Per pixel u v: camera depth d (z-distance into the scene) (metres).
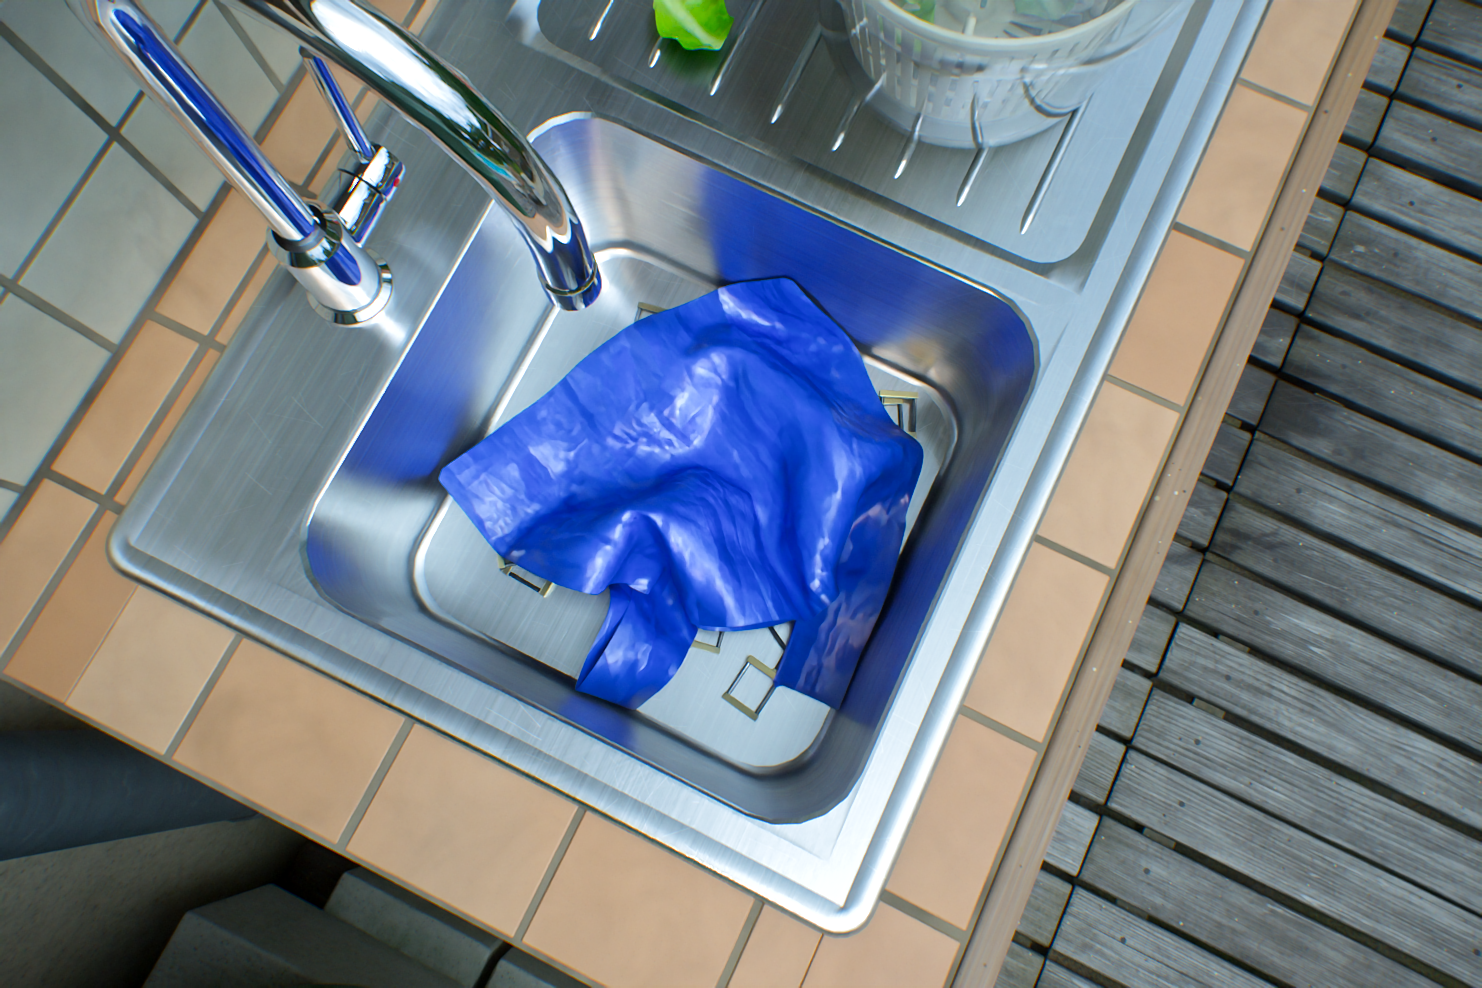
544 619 0.803
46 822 0.687
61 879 0.958
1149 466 0.666
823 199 0.700
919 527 0.816
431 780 0.624
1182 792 1.496
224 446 0.663
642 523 0.739
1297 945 1.455
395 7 0.731
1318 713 1.519
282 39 0.691
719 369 0.812
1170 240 0.697
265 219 0.573
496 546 0.795
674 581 0.755
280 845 1.430
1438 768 1.504
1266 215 0.703
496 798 0.622
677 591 0.760
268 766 0.625
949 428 0.835
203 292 0.687
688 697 0.791
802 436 0.778
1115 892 1.469
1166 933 1.457
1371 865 1.479
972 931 0.610
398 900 1.275
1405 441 1.603
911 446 0.795
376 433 0.688
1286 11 0.733
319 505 0.662
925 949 0.606
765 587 0.755
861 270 0.737
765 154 0.707
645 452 0.820
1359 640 1.541
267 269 0.691
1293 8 0.733
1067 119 0.720
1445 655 1.537
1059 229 0.703
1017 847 0.617
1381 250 1.669
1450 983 1.457
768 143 0.715
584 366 0.830
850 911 0.606
